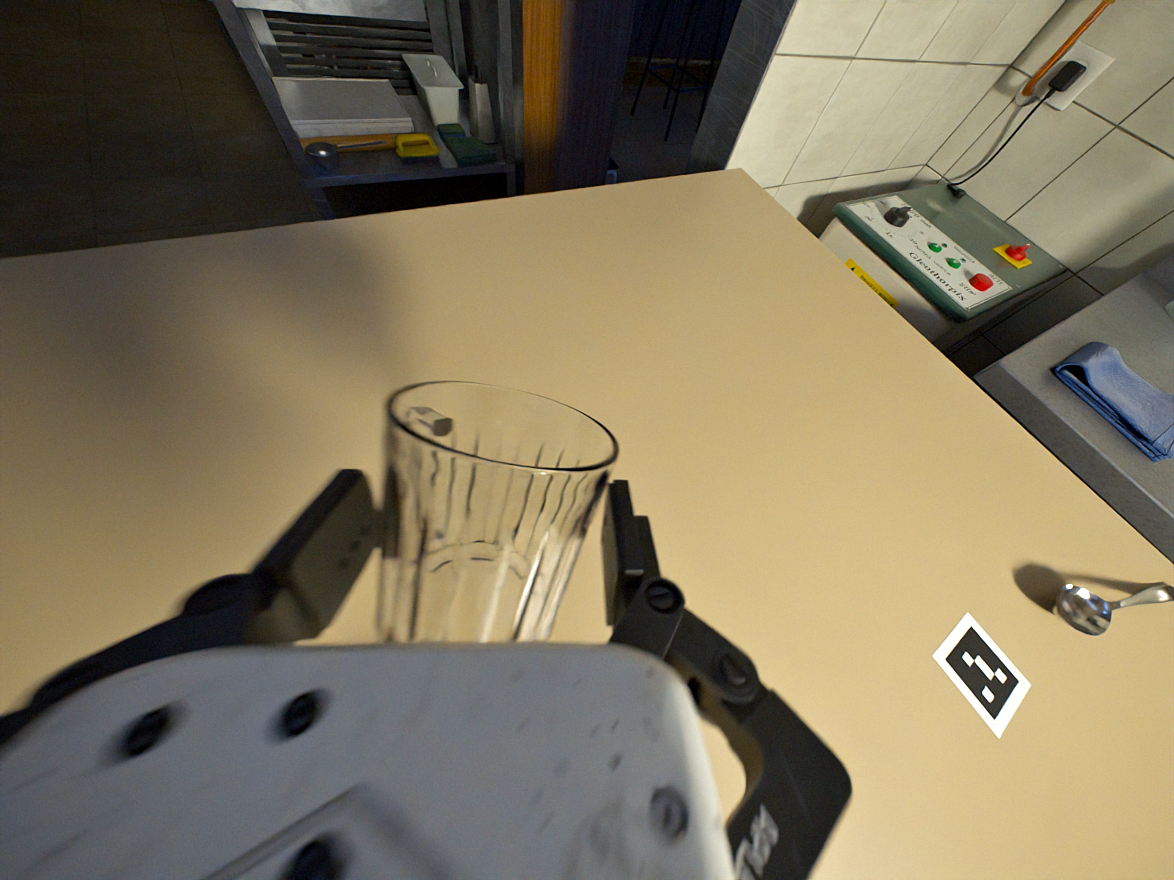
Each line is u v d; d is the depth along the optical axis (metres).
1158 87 0.716
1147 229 0.777
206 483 0.256
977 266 0.784
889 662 0.290
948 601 0.325
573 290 0.416
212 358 0.298
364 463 0.283
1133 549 0.397
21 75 1.634
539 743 0.053
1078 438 0.492
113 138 1.569
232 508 0.252
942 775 0.261
